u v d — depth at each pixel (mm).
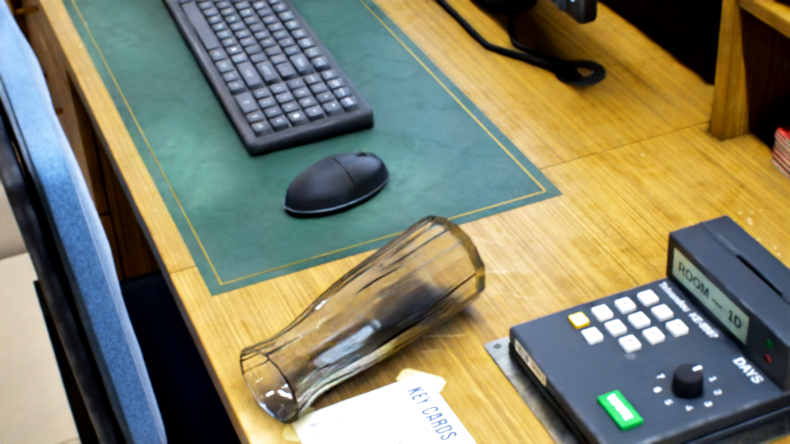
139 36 1574
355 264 1174
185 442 1433
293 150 1339
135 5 1646
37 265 1143
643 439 936
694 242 1049
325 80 1408
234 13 1561
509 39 1511
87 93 1466
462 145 1328
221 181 1300
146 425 1260
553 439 978
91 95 1461
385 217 1231
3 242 2526
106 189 1931
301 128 1343
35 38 2168
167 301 1641
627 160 1287
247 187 1288
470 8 1583
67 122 2016
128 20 1612
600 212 1218
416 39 1525
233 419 1043
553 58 1452
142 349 1568
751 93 1287
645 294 1063
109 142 1375
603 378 990
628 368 998
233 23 1543
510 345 1055
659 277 1133
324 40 1537
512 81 1430
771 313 972
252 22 1535
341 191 1233
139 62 1519
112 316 1181
